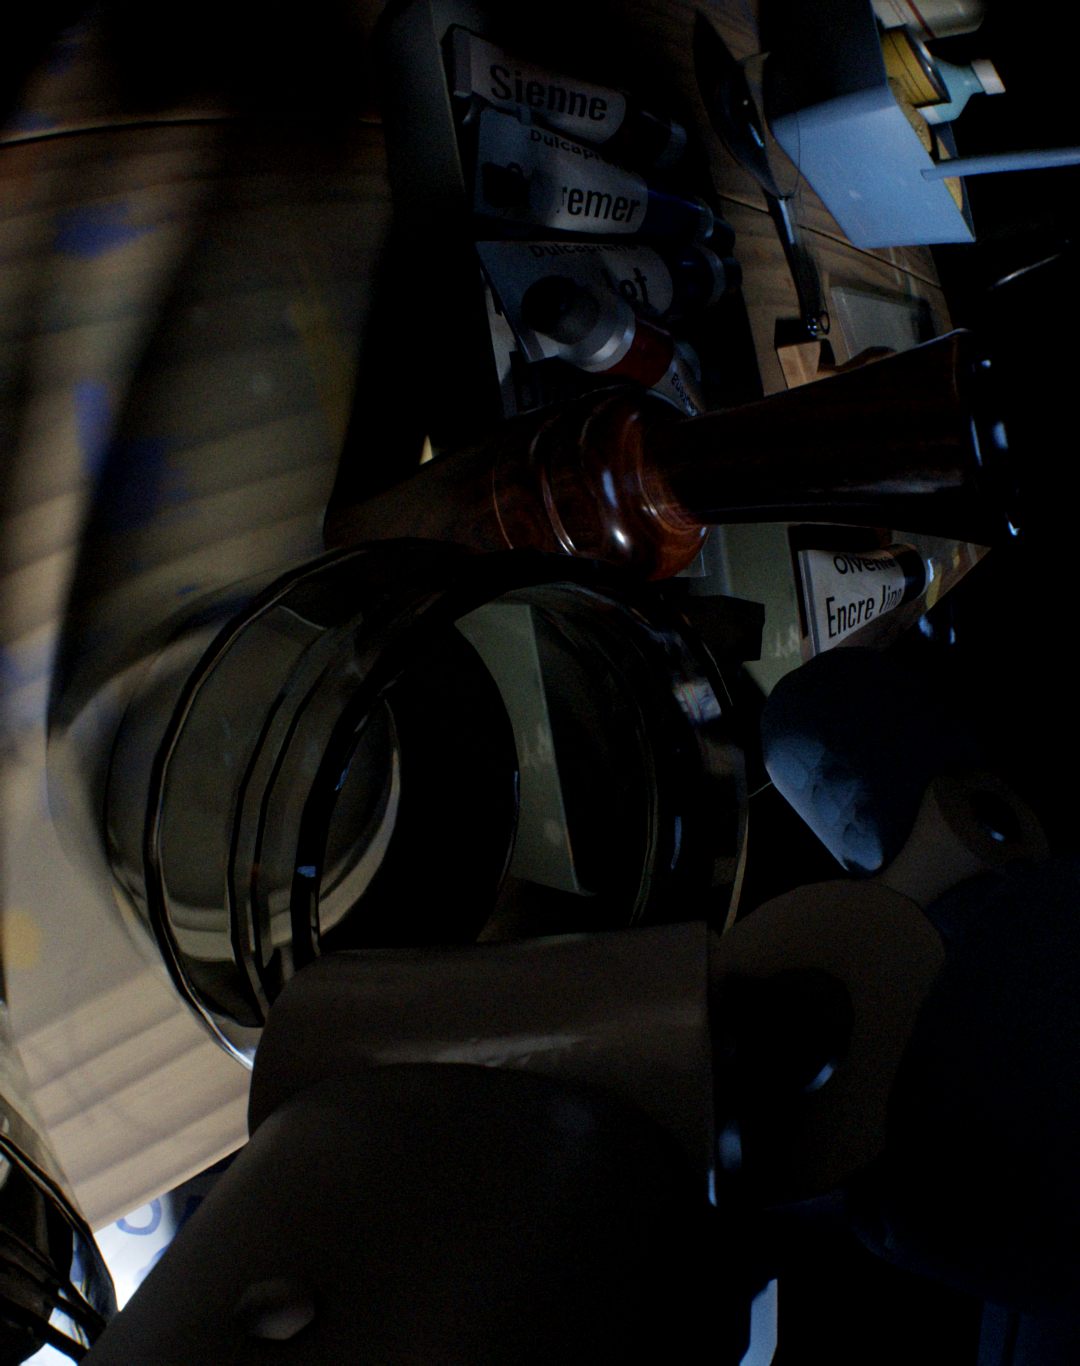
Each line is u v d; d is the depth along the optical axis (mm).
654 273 195
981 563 3272
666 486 108
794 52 319
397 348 181
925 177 301
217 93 131
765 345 308
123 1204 137
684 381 212
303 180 155
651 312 200
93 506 134
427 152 157
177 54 120
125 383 134
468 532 129
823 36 302
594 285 178
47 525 127
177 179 131
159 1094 147
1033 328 822
